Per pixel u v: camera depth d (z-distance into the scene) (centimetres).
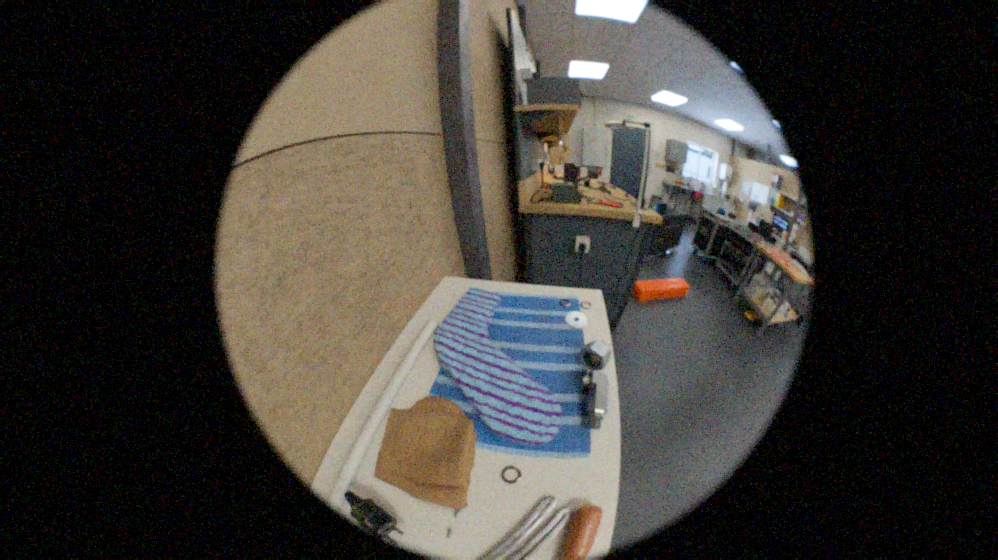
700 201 312.9
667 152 300.0
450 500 8.2
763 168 129.4
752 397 40.3
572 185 84.3
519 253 138.1
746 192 206.7
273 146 5.4
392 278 27.2
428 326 28.2
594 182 168.4
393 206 25.7
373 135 18.1
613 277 102.8
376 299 23.9
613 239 90.5
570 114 67.3
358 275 20.5
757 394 38.7
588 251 97.8
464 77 26.7
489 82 50.4
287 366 8.7
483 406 17.9
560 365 23.4
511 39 42.8
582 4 42.9
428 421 16.0
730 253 139.0
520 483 11.1
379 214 23.1
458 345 25.4
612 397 18.4
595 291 36.1
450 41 19.9
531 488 10.5
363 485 7.4
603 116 311.5
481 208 47.4
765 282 78.7
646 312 135.8
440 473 10.1
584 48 116.5
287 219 9.7
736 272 127.4
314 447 7.5
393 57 13.9
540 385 20.6
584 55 133.1
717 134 218.4
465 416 17.6
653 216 74.9
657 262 200.0
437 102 29.0
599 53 120.6
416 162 28.7
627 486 39.2
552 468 12.3
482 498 9.5
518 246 132.3
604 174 389.6
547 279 114.1
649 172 352.2
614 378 20.6
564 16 64.2
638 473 43.3
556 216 91.4
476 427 16.7
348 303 18.8
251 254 5.9
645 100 235.0
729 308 115.4
